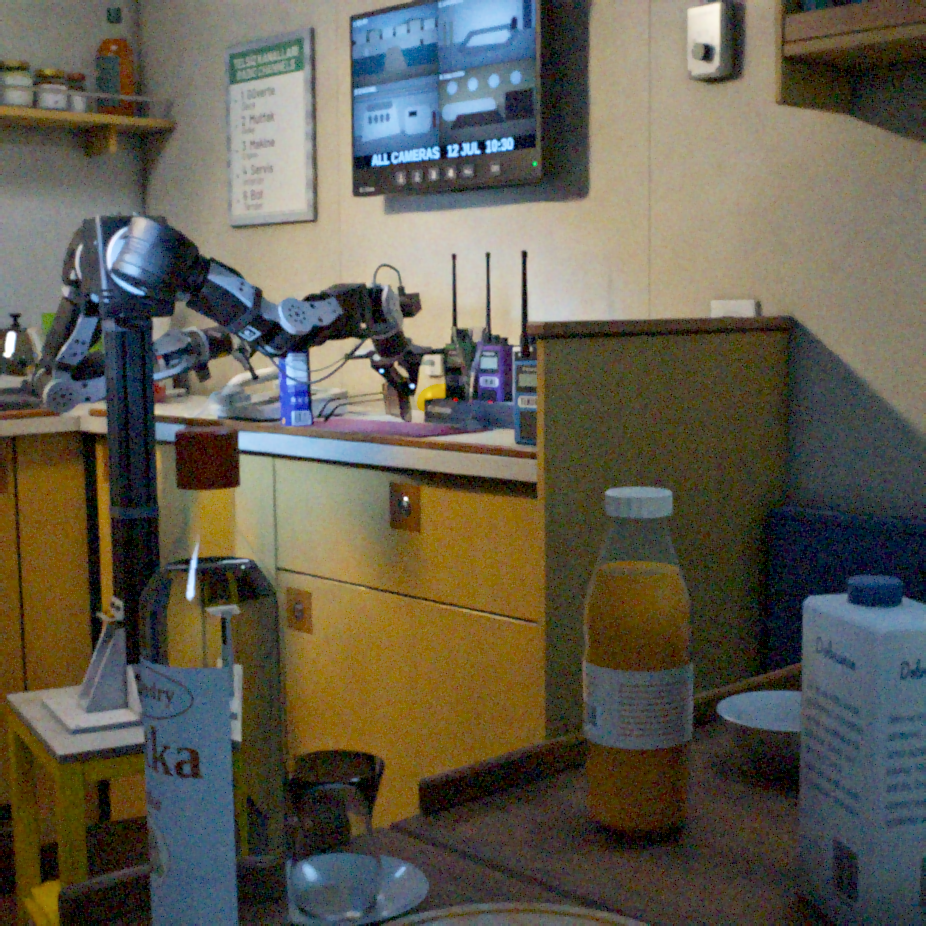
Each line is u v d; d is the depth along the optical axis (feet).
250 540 7.890
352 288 7.480
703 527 6.690
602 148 7.828
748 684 4.260
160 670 2.431
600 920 2.686
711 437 6.682
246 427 7.705
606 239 7.861
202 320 10.770
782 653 6.911
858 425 6.824
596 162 7.867
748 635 6.993
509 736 6.532
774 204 7.063
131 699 7.369
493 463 6.360
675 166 7.481
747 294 7.222
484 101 8.092
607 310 7.897
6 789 8.936
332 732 7.493
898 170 6.563
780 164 7.018
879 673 2.589
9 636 8.880
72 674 9.192
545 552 5.998
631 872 3.062
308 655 7.590
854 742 2.667
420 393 8.463
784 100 6.333
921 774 2.626
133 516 7.363
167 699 2.429
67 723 7.173
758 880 3.009
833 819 2.757
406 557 6.951
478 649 6.635
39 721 7.326
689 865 3.096
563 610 6.083
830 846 2.772
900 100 6.526
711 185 7.326
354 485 7.195
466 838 3.269
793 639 6.857
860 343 6.781
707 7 7.128
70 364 7.774
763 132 7.074
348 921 2.802
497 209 8.444
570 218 8.038
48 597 9.041
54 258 10.760
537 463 5.987
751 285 7.200
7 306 10.536
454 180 8.325
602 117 7.810
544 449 5.952
